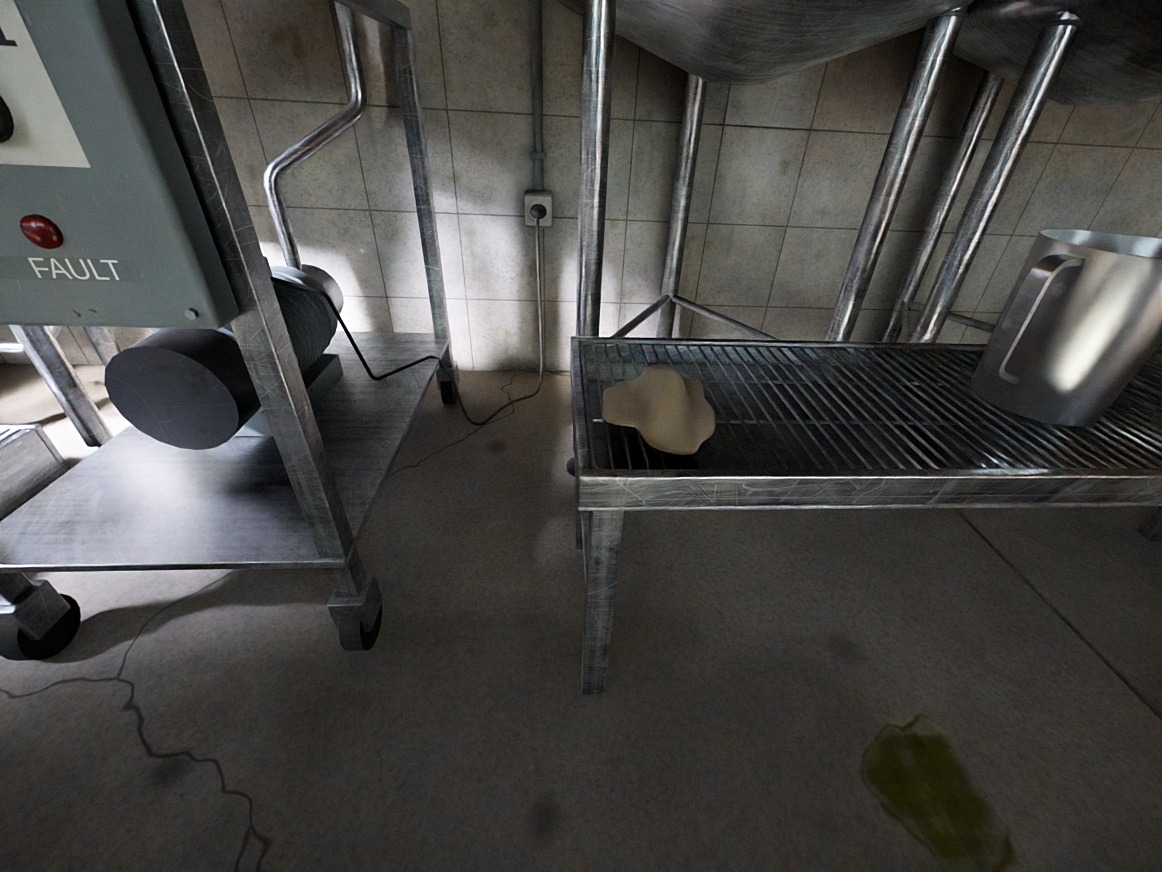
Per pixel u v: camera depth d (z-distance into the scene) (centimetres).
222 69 97.8
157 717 58.5
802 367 69.6
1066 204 122.8
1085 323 47.5
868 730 61.1
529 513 90.7
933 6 59.5
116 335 125.9
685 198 109.5
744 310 132.9
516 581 77.6
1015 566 85.5
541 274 124.2
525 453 106.2
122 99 30.1
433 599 74.1
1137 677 68.9
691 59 71.6
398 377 95.3
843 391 57.5
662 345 66.4
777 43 64.1
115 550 56.9
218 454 72.7
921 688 66.0
